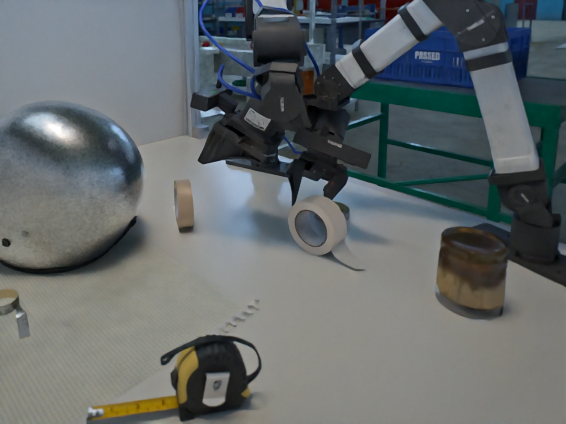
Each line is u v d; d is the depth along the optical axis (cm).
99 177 70.8
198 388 46.7
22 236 70.7
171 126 144.8
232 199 99.2
